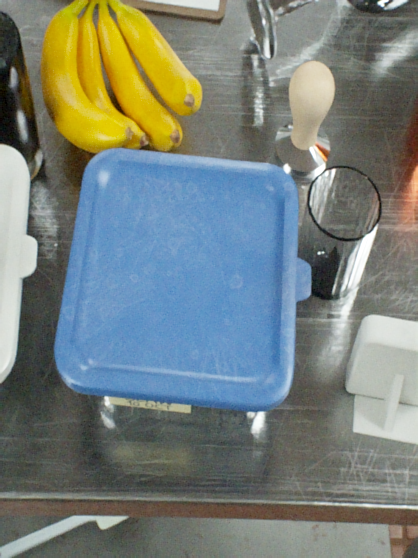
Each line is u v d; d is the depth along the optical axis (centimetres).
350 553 131.1
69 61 81.5
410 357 65.9
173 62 80.7
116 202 69.6
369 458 70.4
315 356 74.4
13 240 66.7
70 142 84.1
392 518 70.6
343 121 86.3
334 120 86.3
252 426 71.3
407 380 68.9
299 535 132.0
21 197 68.5
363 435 71.3
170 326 64.6
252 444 70.6
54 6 92.1
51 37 82.1
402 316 76.4
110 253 67.4
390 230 80.5
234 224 68.9
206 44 90.4
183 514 71.0
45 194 81.2
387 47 90.9
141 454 70.0
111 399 66.5
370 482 69.5
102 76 84.9
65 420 71.1
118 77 83.7
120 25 84.7
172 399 61.6
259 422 71.5
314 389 73.0
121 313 65.0
